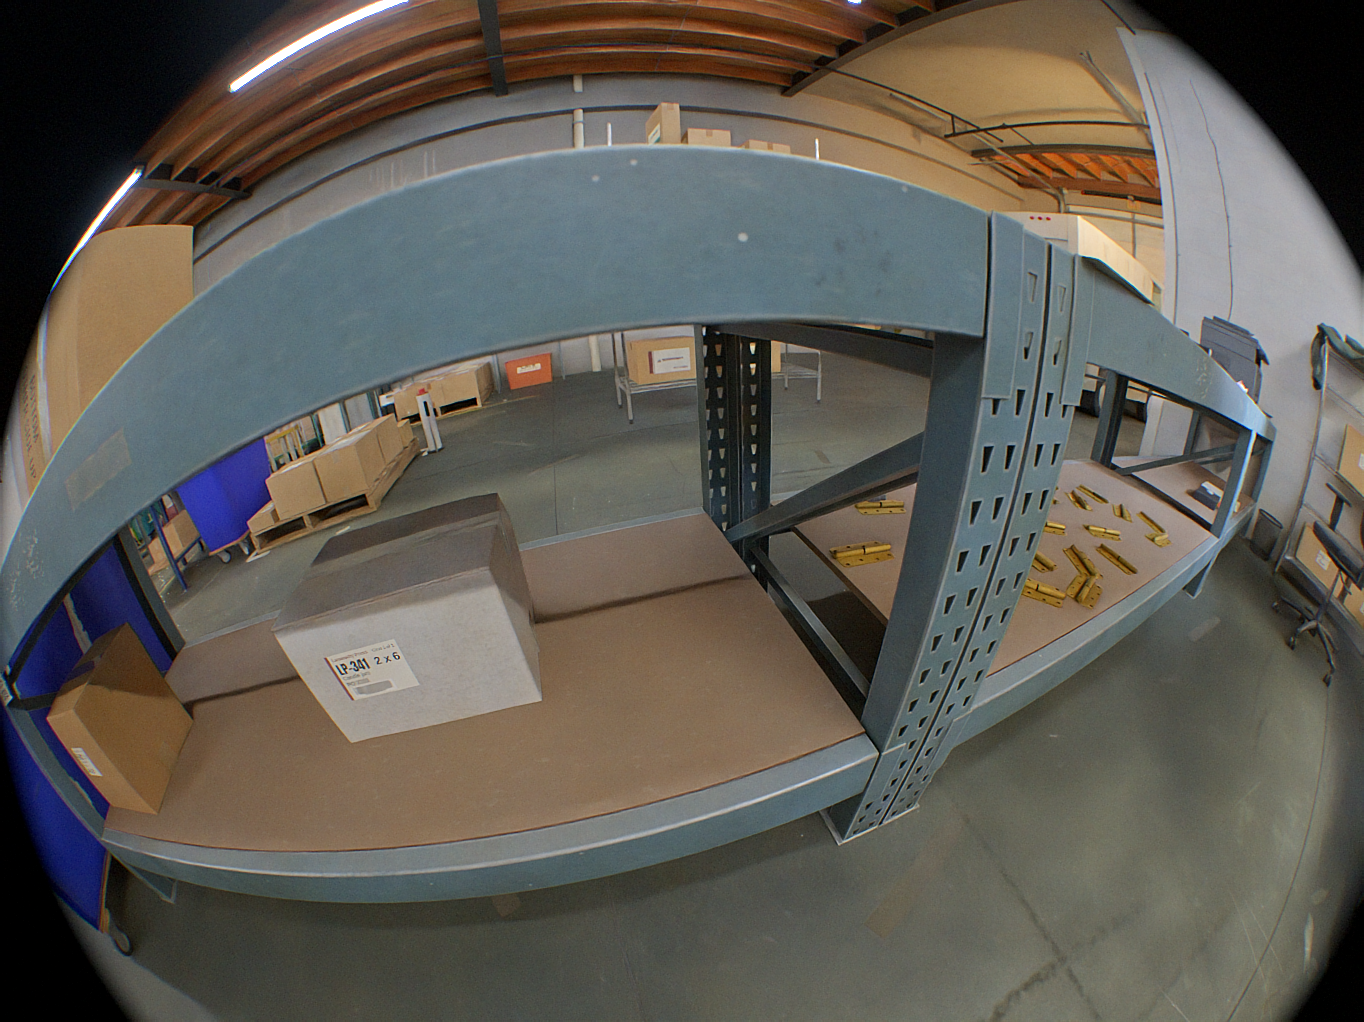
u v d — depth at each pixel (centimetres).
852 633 117.9
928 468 37.0
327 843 40.3
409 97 218.2
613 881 67.5
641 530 105.6
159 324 17.7
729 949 57.3
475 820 47.2
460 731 58.8
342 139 224.6
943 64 215.3
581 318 19.0
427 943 52.9
